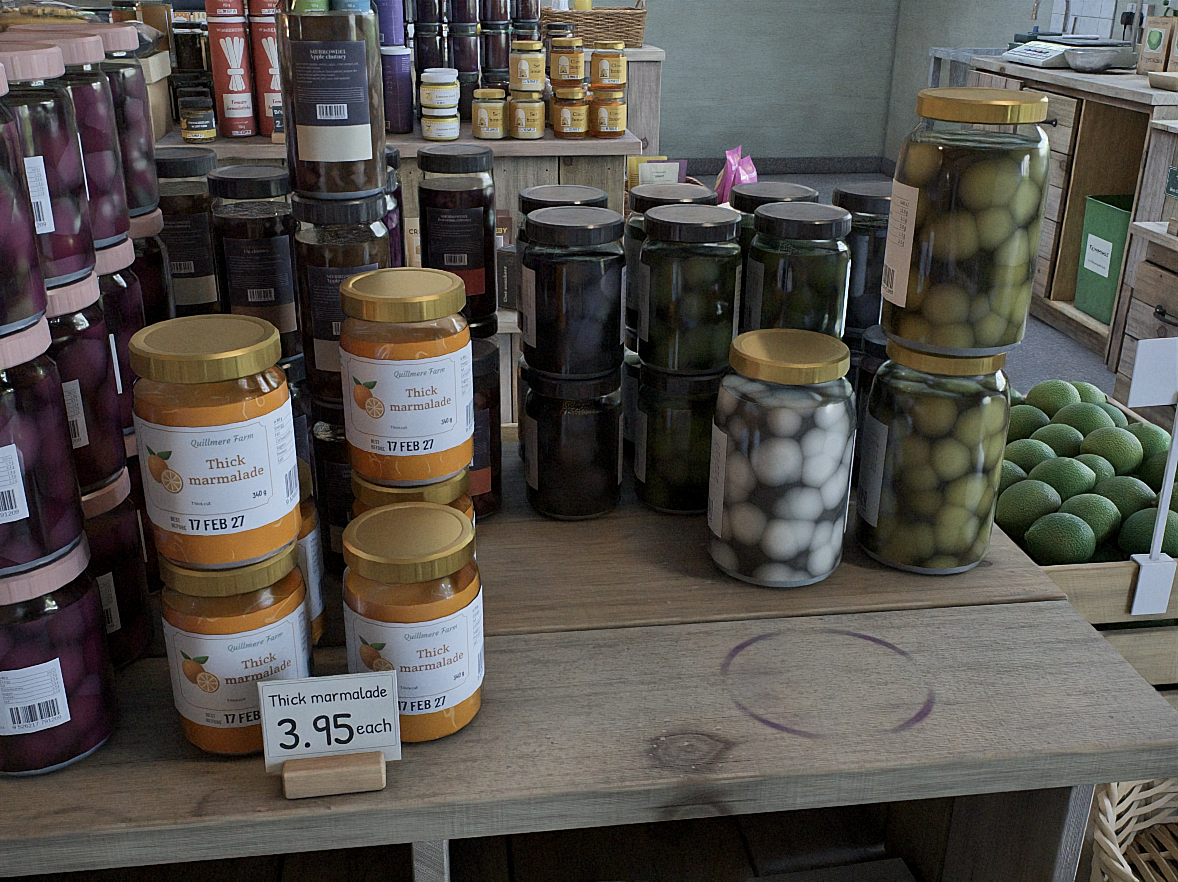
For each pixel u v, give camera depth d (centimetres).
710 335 79.0
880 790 59.4
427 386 60.9
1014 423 122.9
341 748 56.4
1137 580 97.9
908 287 70.6
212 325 54.8
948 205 67.4
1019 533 105.6
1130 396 92.1
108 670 59.0
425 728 59.1
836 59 718.9
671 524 83.1
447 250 83.0
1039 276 439.1
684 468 82.5
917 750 59.9
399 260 76.8
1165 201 362.5
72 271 57.2
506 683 64.9
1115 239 398.2
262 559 55.1
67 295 57.4
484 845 94.7
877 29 715.3
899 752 59.7
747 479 72.4
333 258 66.4
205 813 54.9
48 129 54.6
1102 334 403.2
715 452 74.5
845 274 80.0
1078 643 69.4
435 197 81.8
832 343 73.5
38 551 53.3
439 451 62.6
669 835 96.0
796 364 69.5
